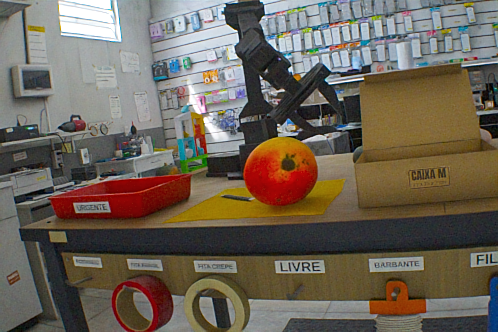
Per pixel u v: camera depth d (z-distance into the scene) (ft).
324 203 2.241
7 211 7.223
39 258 7.710
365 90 2.667
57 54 10.526
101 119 12.021
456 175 1.869
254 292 2.162
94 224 2.534
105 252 2.534
